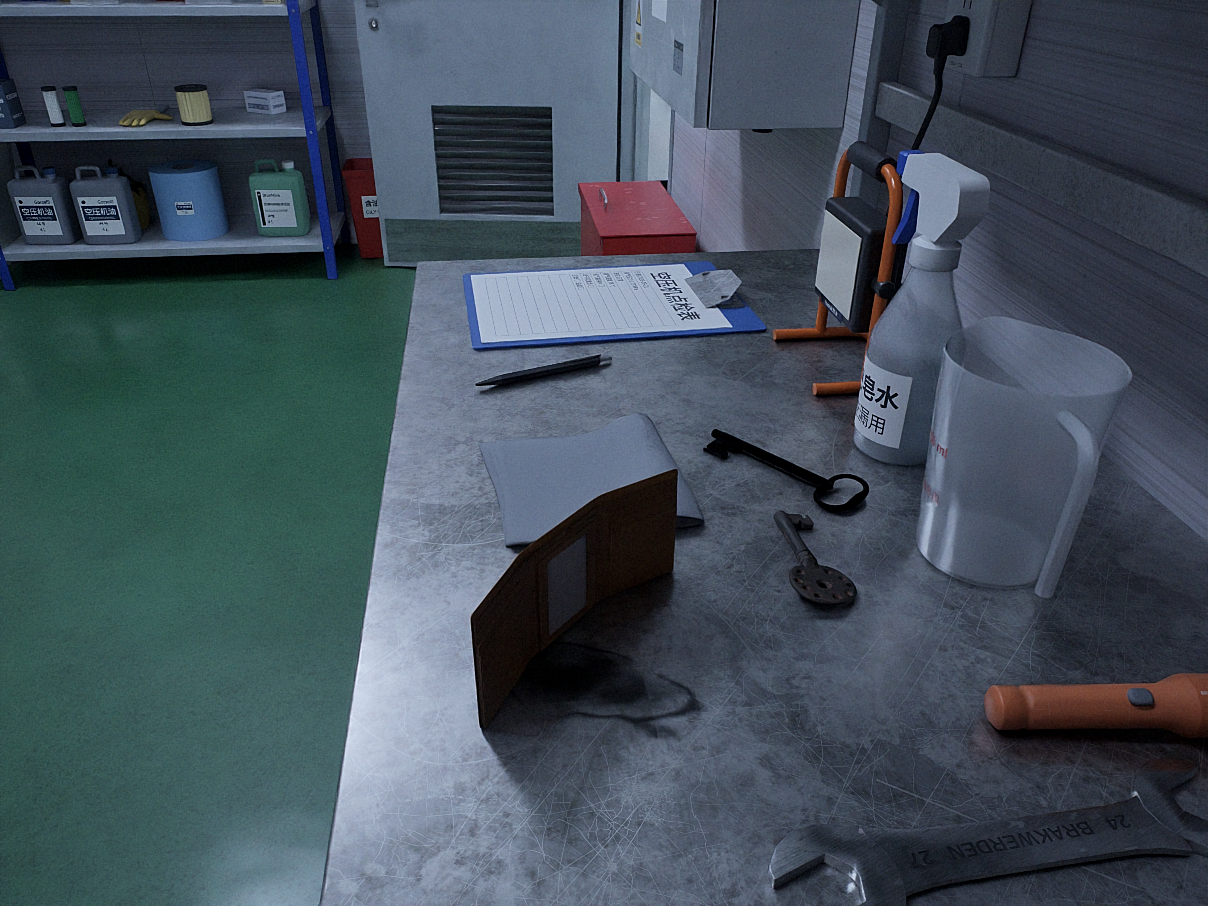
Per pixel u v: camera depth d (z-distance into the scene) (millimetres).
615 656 549
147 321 3115
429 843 437
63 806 1418
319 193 3323
